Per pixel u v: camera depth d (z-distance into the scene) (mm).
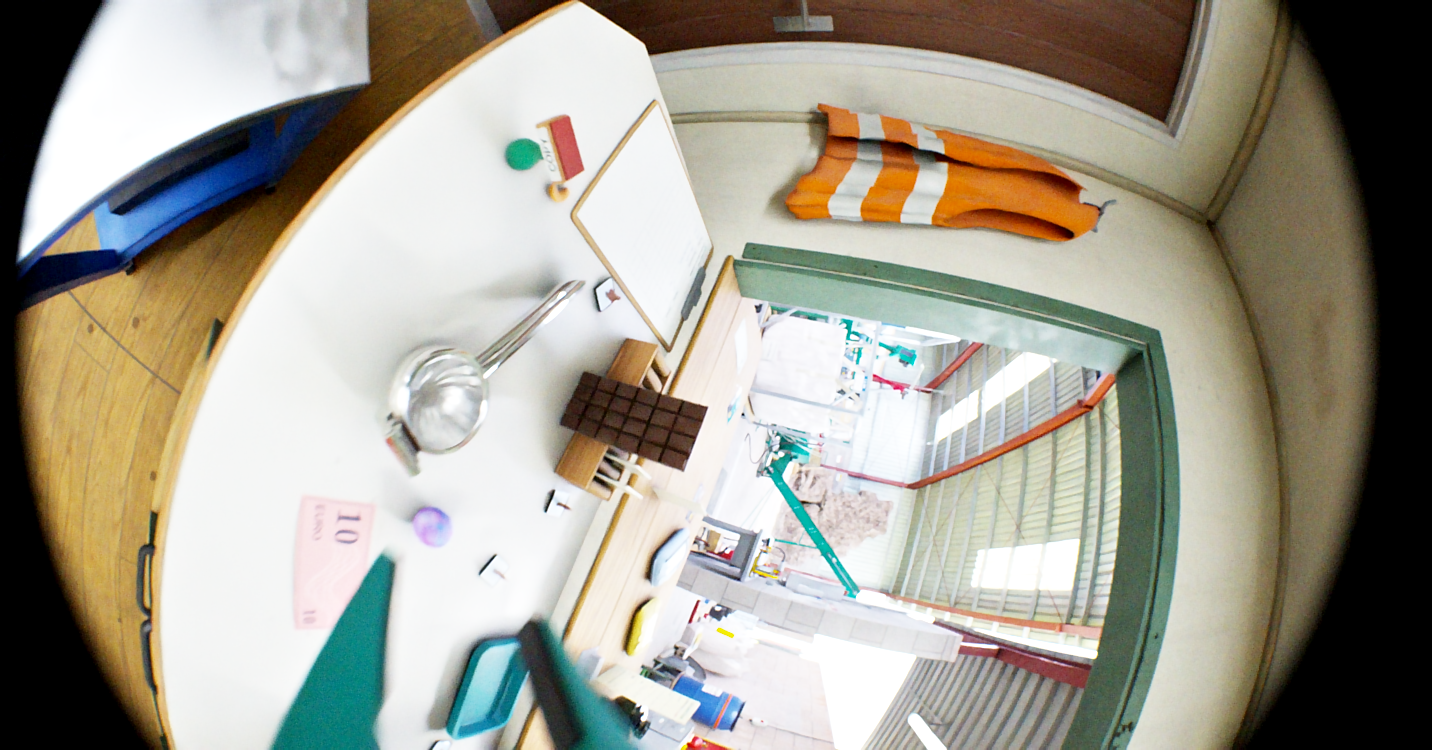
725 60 871
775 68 845
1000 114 671
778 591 2872
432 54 807
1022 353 9825
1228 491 197
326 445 184
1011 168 596
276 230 565
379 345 220
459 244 269
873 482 15679
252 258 516
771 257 695
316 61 153
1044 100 571
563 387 422
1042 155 668
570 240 387
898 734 2426
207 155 236
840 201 643
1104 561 3822
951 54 647
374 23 594
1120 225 531
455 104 227
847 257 655
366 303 206
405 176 211
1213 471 235
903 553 13630
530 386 375
